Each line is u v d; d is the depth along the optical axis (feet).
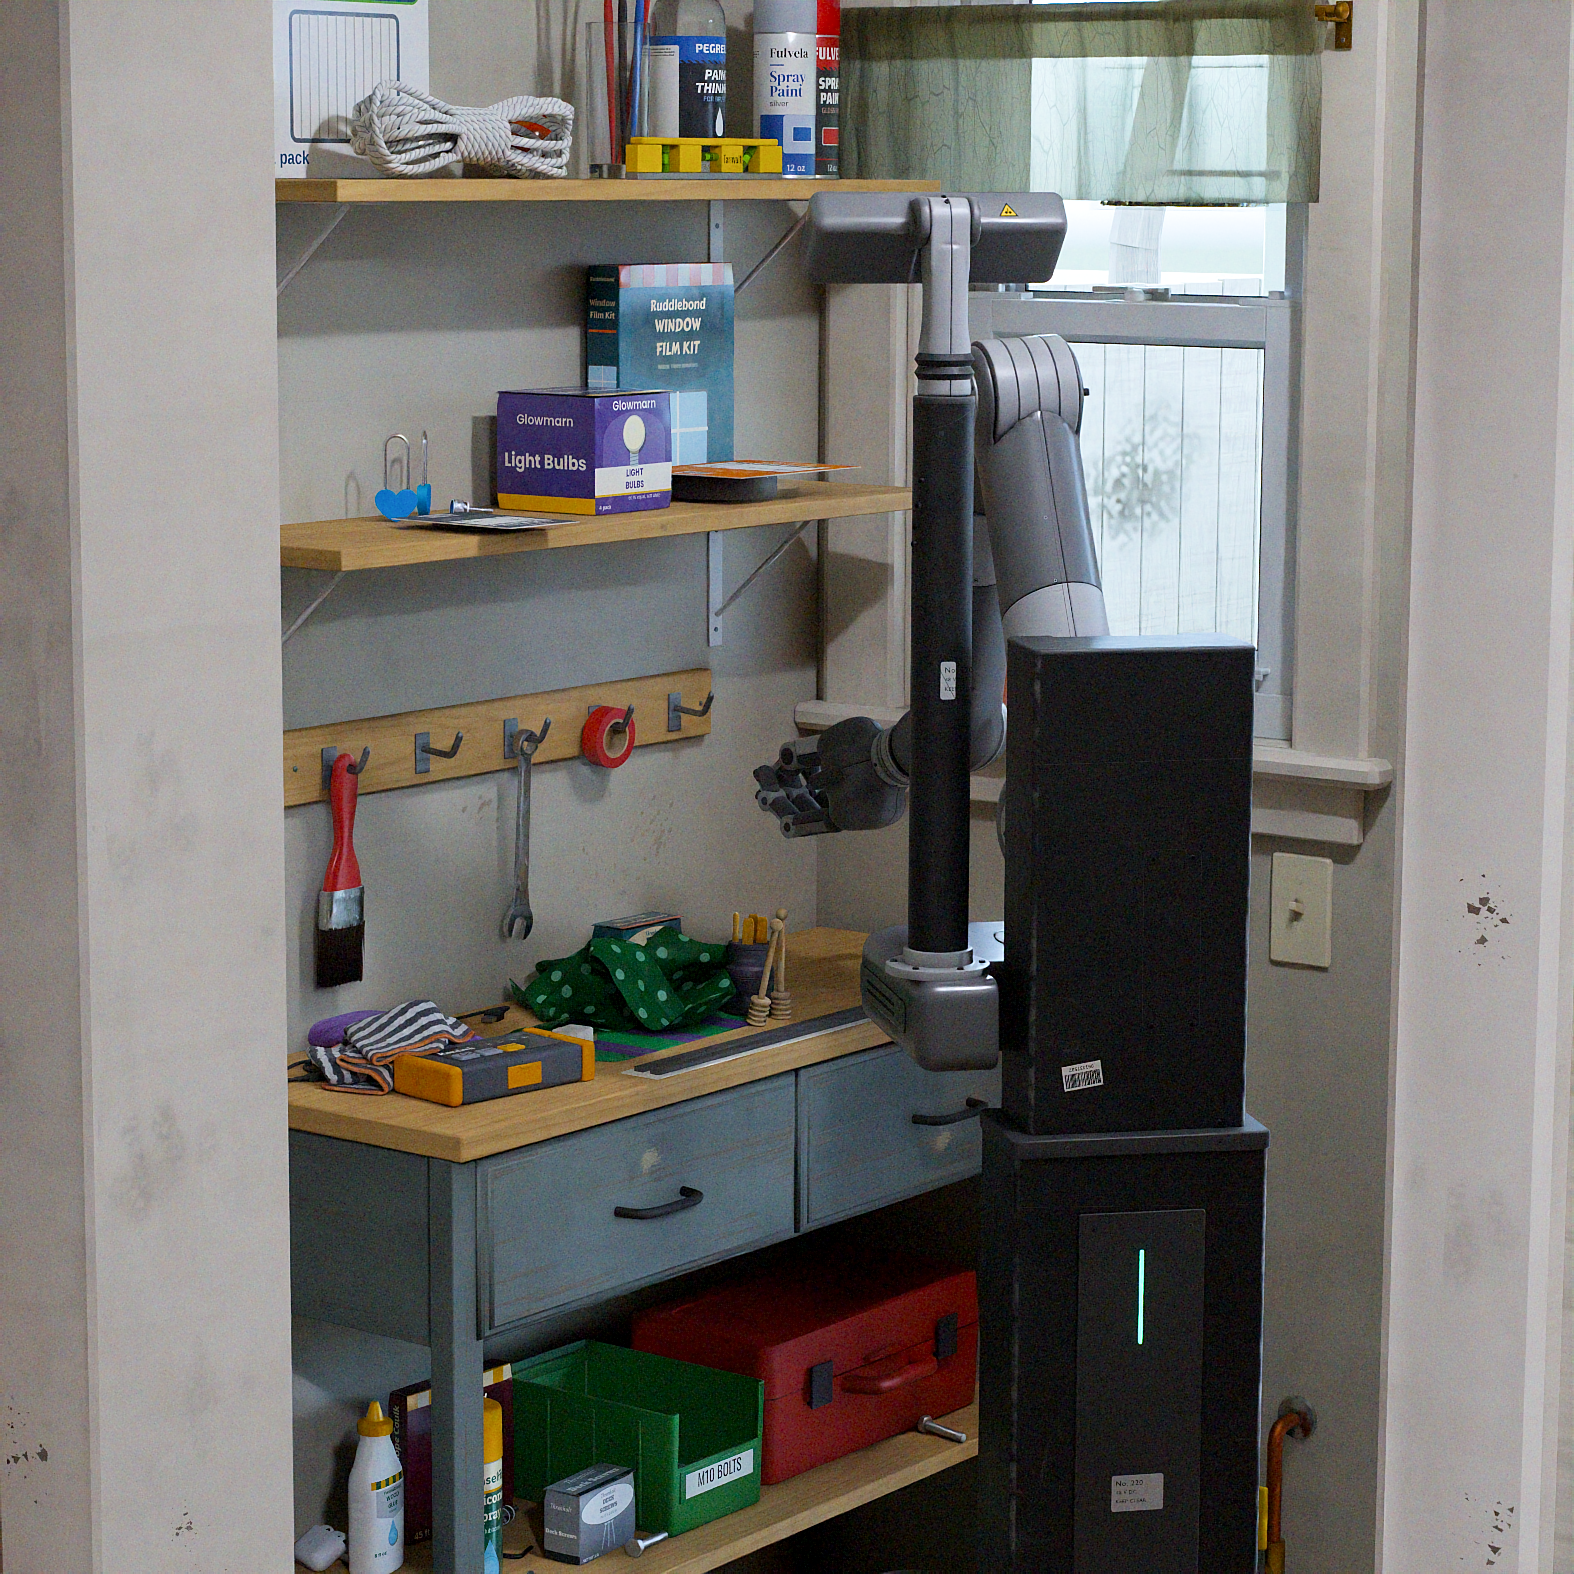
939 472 11.094
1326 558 13.254
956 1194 14.553
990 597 12.353
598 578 13.625
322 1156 11.884
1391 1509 6.410
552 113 12.345
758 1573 14.902
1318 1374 13.707
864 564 14.407
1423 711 6.209
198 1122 8.423
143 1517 8.406
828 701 14.563
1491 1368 6.247
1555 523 6.009
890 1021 11.550
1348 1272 13.587
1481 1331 6.252
